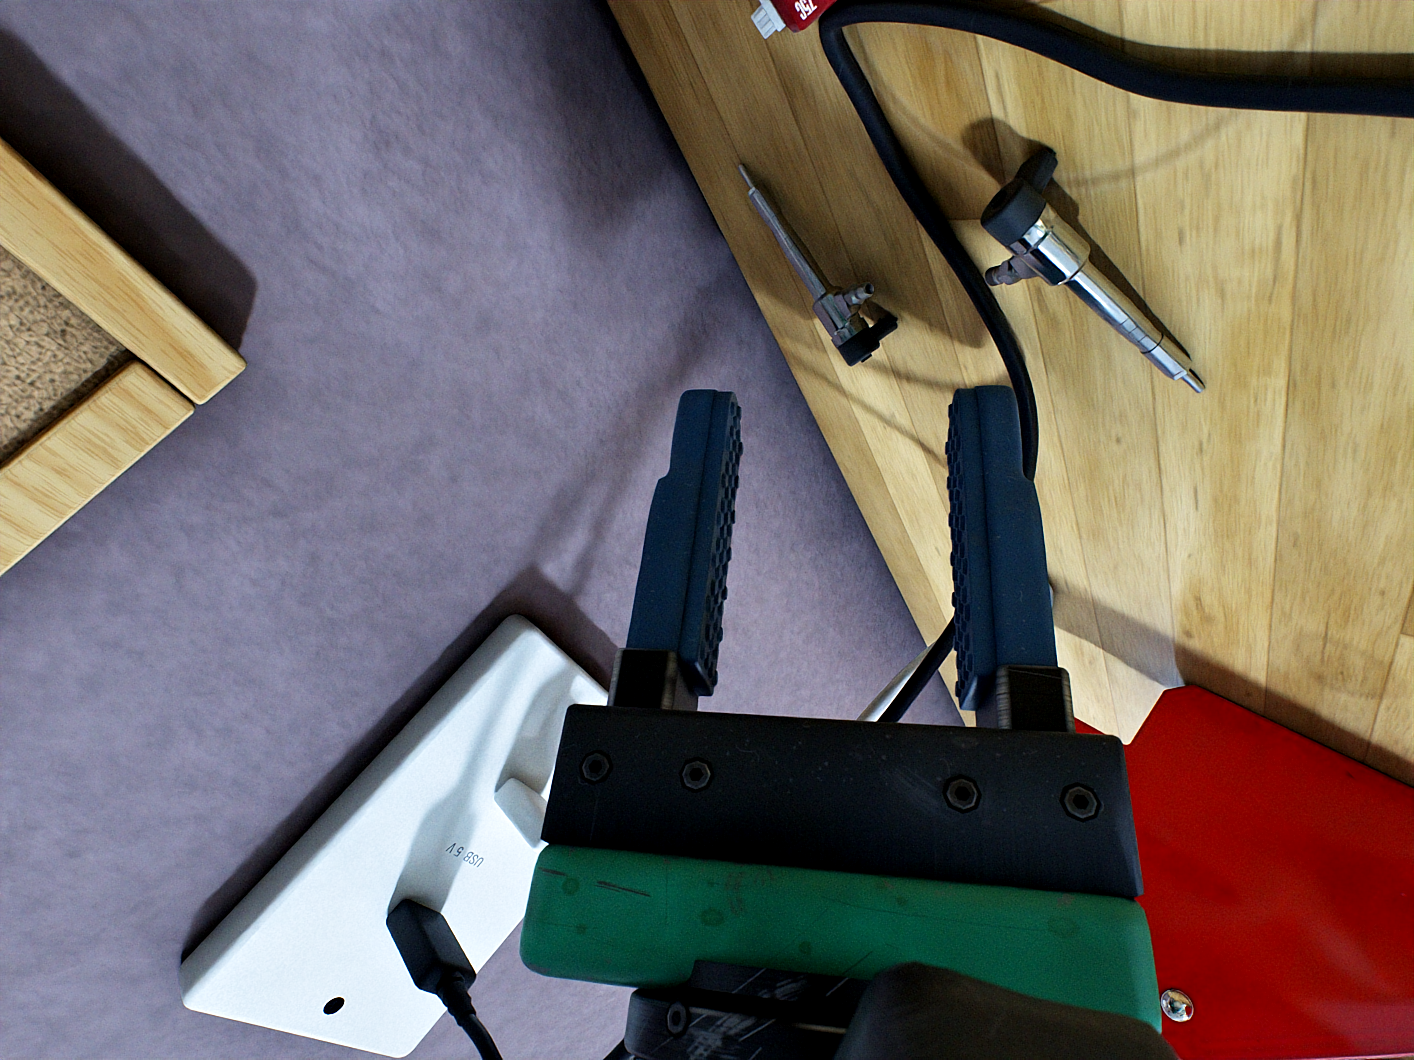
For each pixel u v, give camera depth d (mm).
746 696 280
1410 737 162
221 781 172
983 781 97
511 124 166
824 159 148
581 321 192
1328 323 107
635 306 200
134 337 127
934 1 106
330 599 174
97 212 129
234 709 168
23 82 119
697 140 169
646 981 93
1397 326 102
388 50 148
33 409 125
